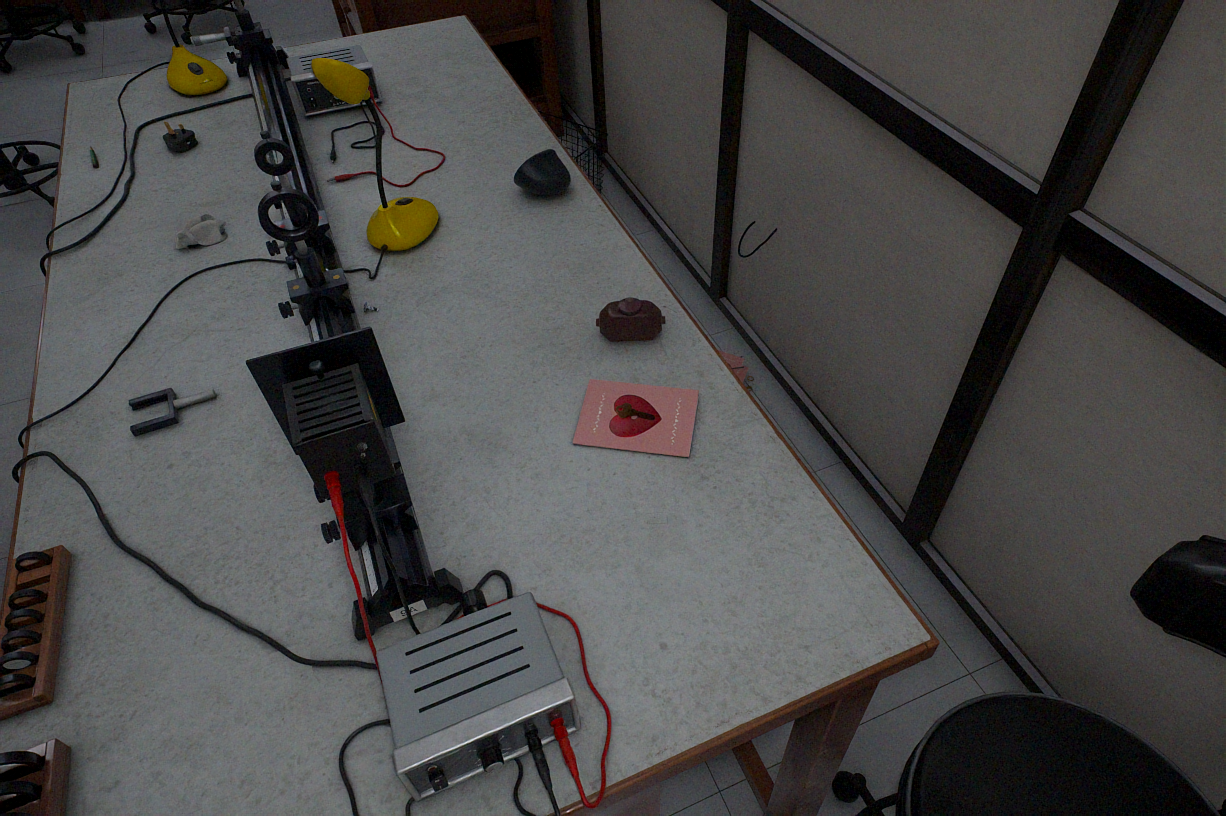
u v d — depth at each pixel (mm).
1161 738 1395
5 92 3737
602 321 1105
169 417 1038
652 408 1022
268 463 994
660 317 1104
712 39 2084
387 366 1109
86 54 4013
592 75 2964
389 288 1231
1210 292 1059
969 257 1448
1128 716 1450
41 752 736
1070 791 941
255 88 1591
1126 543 1324
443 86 1706
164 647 828
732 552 880
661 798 1532
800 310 2089
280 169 1111
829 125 1720
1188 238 1067
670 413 1017
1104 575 1391
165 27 4230
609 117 3007
